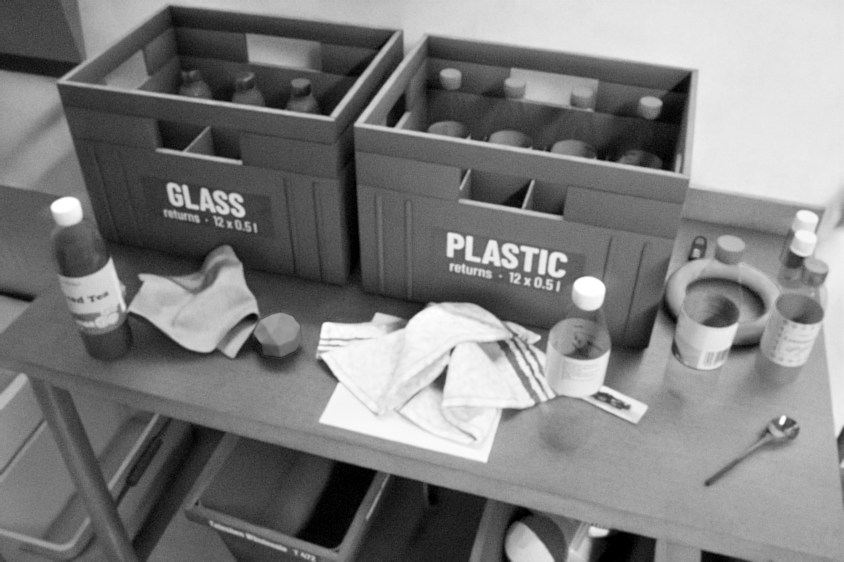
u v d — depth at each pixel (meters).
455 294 1.111
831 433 0.971
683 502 0.894
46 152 1.676
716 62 1.169
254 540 1.377
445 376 1.013
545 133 1.249
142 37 1.241
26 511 1.744
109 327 1.022
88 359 1.057
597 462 0.937
